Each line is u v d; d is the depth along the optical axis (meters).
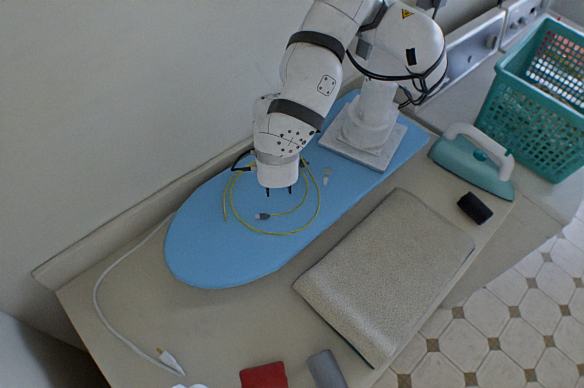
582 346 1.622
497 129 1.054
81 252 0.731
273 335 0.732
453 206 0.960
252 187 0.847
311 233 0.784
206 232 0.768
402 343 0.739
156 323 0.728
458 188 0.998
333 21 0.483
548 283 1.823
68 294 0.745
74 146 0.581
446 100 1.223
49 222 0.641
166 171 0.796
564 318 1.708
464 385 1.505
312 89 0.478
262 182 0.619
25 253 0.641
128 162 0.696
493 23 1.298
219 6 0.609
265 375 0.639
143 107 0.637
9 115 0.465
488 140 0.921
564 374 1.539
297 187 0.856
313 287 0.729
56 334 0.877
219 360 0.696
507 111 1.161
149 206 0.801
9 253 0.611
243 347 0.714
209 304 0.761
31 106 0.482
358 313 0.716
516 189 1.036
